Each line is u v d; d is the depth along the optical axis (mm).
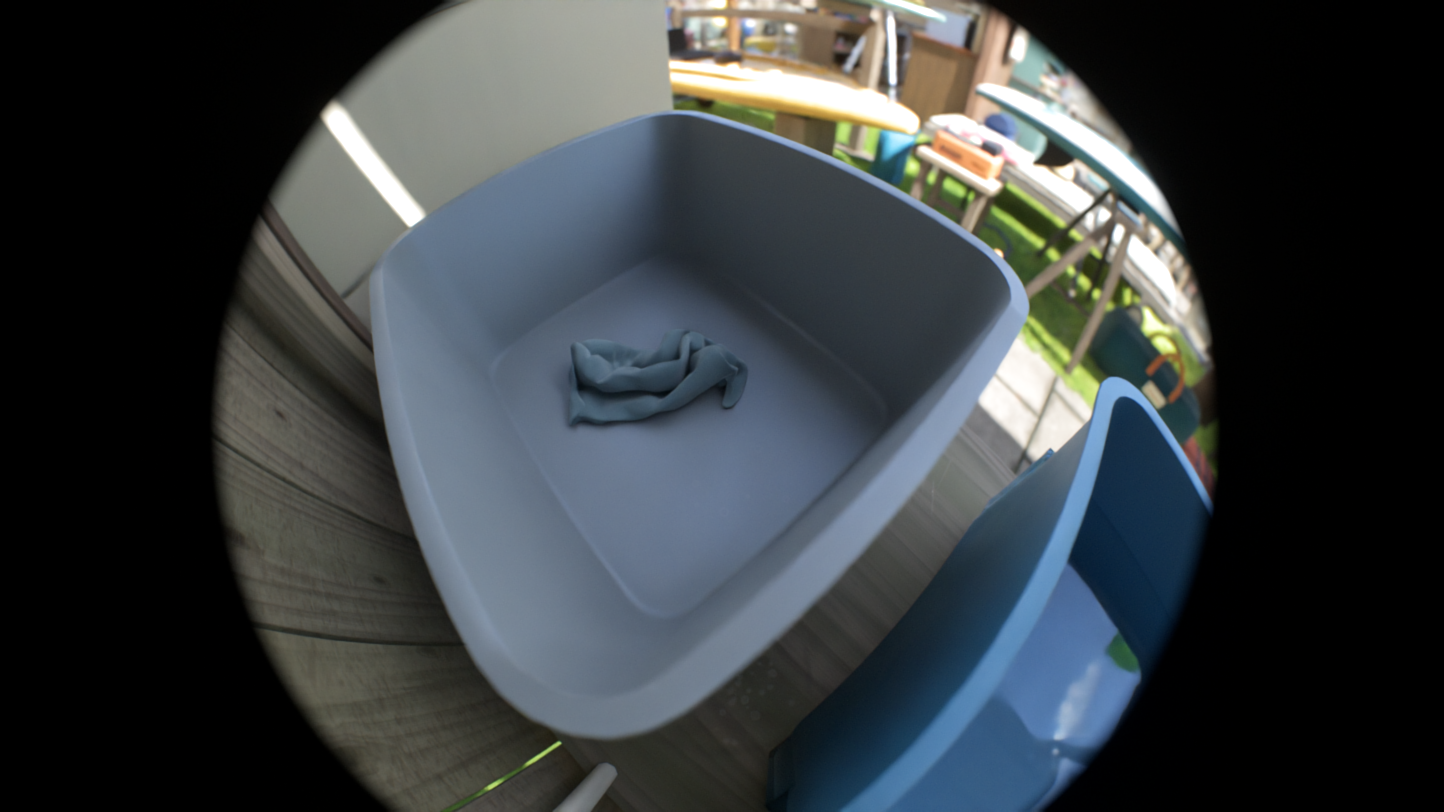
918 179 1126
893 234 289
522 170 323
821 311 420
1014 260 1416
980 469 378
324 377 303
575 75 358
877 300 348
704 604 311
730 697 286
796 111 1363
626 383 395
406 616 244
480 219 329
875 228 300
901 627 282
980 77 1493
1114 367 998
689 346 405
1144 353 853
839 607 321
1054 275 914
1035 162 922
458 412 262
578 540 331
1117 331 927
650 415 404
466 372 360
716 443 397
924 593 307
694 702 113
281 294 183
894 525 355
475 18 201
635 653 186
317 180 209
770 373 437
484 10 198
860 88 1273
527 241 389
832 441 395
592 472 384
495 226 347
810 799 129
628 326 476
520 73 307
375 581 232
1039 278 976
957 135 916
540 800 194
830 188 307
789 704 280
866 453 353
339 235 283
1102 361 1045
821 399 419
